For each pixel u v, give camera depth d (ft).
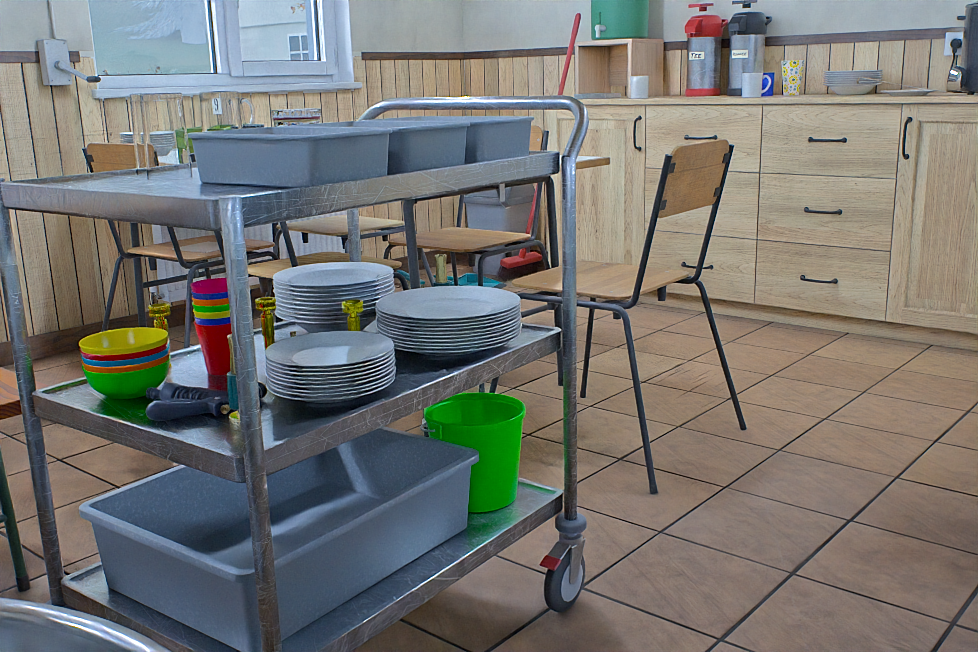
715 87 13.806
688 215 13.329
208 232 13.404
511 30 16.425
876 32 12.641
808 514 7.329
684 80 14.562
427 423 5.859
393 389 4.815
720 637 5.781
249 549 5.416
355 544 4.830
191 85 13.590
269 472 4.032
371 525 4.903
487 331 5.391
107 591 5.033
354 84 15.281
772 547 6.839
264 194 3.821
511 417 6.102
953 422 9.138
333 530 4.617
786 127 12.182
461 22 17.036
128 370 4.659
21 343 4.797
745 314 13.200
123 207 4.011
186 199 3.753
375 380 4.683
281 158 4.177
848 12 12.832
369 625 4.677
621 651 5.663
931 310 11.521
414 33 16.227
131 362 4.653
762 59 13.336
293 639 4.553
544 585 5.925
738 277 13.038
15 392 5.764
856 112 11.592
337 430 4.325
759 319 13.082
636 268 9.003
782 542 6.907
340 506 5.932
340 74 15.530
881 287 11.832
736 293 13.106
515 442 5.812
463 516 5.566
